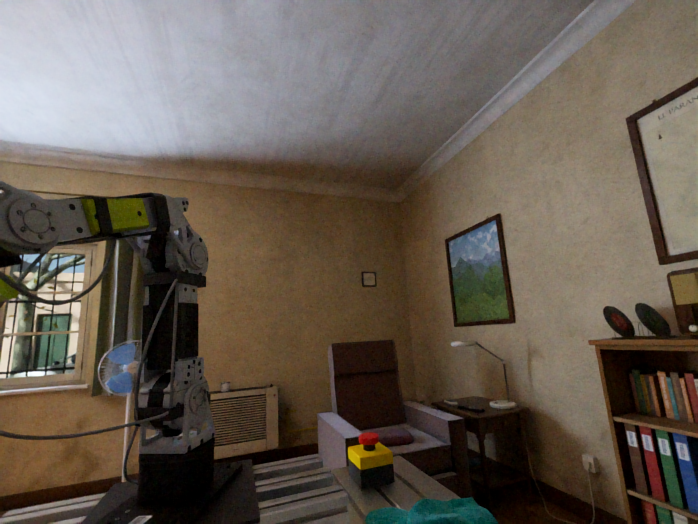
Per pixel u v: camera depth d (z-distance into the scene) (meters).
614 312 1.589
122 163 3.026
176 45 1.893
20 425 2.490
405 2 1.719
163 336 0.483
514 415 2.132
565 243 2.013
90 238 0.359
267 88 2.255
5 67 1.976
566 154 2.012
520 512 1.985
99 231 0.353
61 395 2.607
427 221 3.482
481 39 1.964
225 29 1.813
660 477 1.315
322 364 3.369
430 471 1.821
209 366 3.008
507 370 2.435
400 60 2.084
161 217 0.439
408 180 3.699
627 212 1.694
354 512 0.504
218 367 3.032
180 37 1.845
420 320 3.597
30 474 2.458
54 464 2.515
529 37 1.969
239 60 2.018
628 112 1.694
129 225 0.394
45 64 1.971
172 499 0.447
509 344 2.420
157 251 0.478
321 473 0.567
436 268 3.317
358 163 3.308
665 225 1.536
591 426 1.856
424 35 1.917
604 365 1.510
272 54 1.988
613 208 1.758
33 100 2.247
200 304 3.080
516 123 2.377
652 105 1.576
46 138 2.654
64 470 2.529
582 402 1.906
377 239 3.871
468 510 0.477
